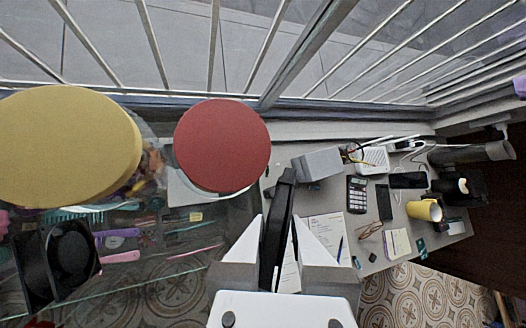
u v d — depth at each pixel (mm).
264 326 72
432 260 1416
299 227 135
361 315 1479
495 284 1106
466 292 1928
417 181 685
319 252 111
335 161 598
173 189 554
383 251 711
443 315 1762
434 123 925
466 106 794
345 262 638
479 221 1160
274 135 628
